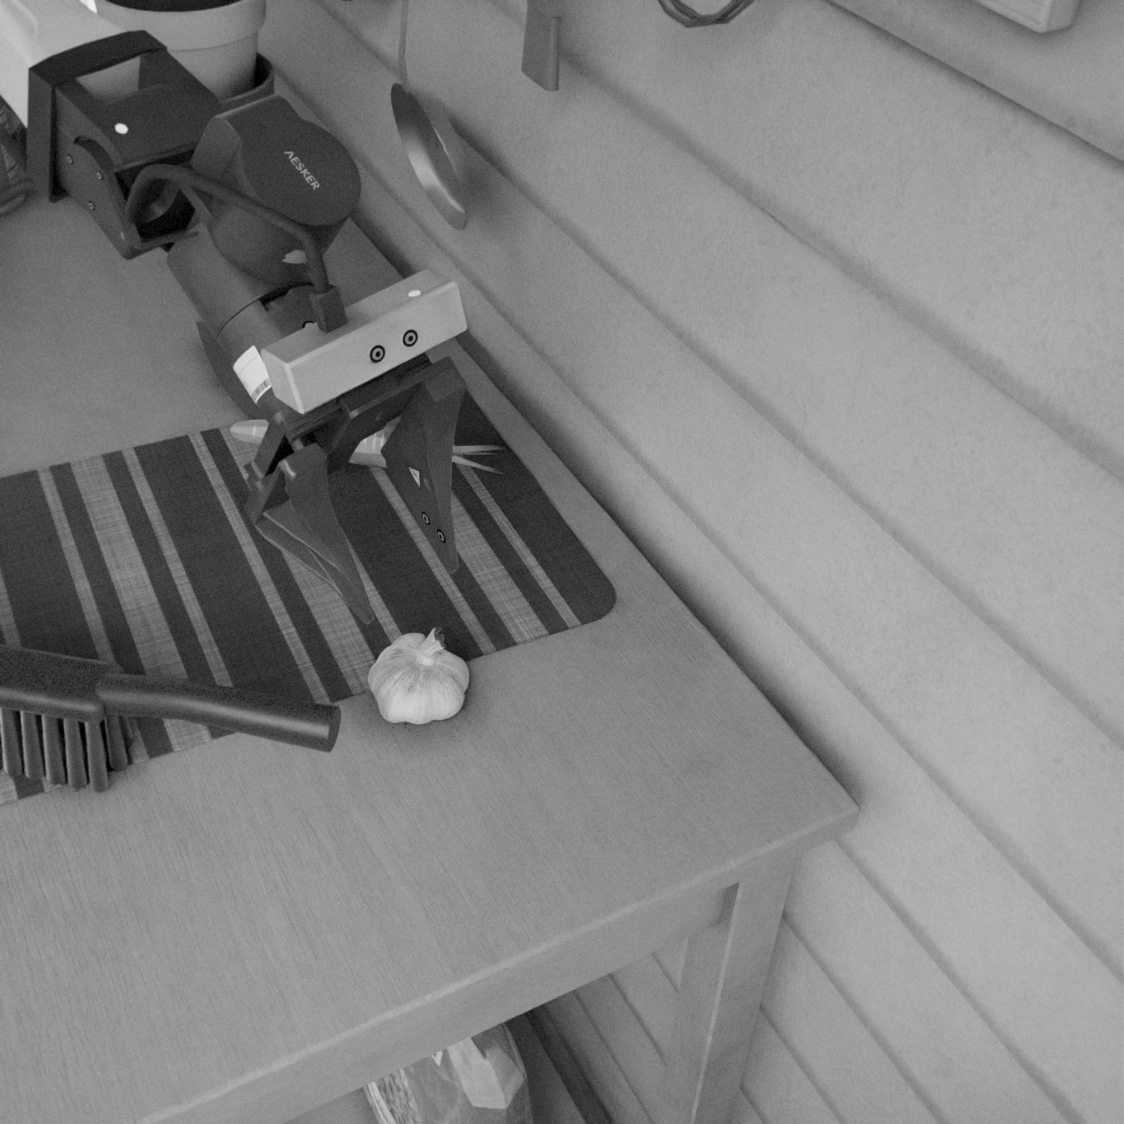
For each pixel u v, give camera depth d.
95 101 0.668
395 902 0.709
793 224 0.702
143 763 0.771
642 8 0.780
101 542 0.908
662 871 0.731
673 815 0.759
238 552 0.906
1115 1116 0.684
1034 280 0.575
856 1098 0.926
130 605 0.864
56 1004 0.659
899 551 0.721
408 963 0.683
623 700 0.823
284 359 0.585
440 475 0.711
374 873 0.722
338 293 0.592
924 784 0.761
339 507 0.945
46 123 0.679
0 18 0.687
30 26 0.687
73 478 0.957
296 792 0.760
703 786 0.776
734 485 0.840
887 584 0.735
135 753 0.775
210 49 1.132
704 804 0.766
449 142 0.952
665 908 0.729
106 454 0.979
